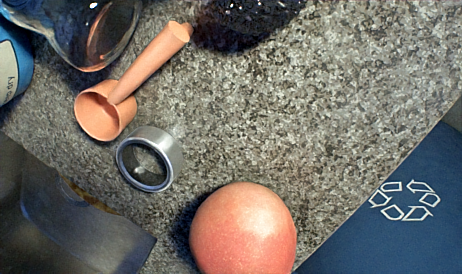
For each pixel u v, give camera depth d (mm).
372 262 618
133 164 317
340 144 256
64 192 673
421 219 672
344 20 217
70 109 325
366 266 616
